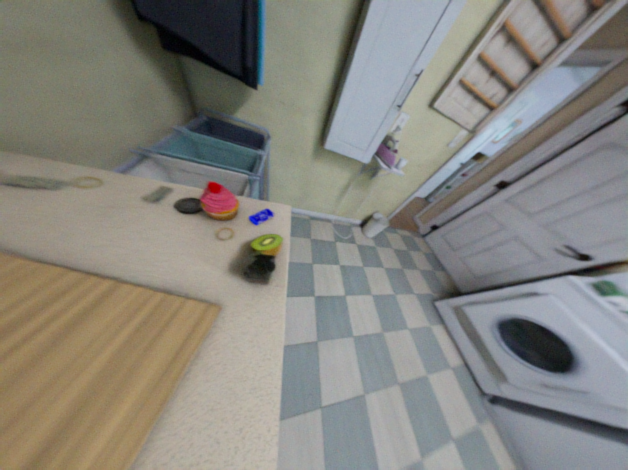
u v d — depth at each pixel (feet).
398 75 2.343
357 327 3.589
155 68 1.894
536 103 7.634
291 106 2.841
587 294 2.539
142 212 0.776
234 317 0.634
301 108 2.881
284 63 2.379
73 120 1.241
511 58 2.551
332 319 3.502
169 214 0.820
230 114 2.857
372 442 2.476
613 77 3.686
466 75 2.683
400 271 5.407
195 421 0.445
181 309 0.561
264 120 2.988
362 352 3.282
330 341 3.198
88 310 0.480
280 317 0.695
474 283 5.448
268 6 1.951
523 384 2.967
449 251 6.346
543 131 4.604
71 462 0.334
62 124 1.183
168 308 0.550
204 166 1.792
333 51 2.322
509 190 4.884
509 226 4.792
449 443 2.818
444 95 2.803
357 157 3.405
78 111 1.263
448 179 10.459
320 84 2.622
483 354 3.646
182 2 1.312
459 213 6.297
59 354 0.413
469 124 3.369
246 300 0.690
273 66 2.394
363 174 4.281
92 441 0.356
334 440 2.345
